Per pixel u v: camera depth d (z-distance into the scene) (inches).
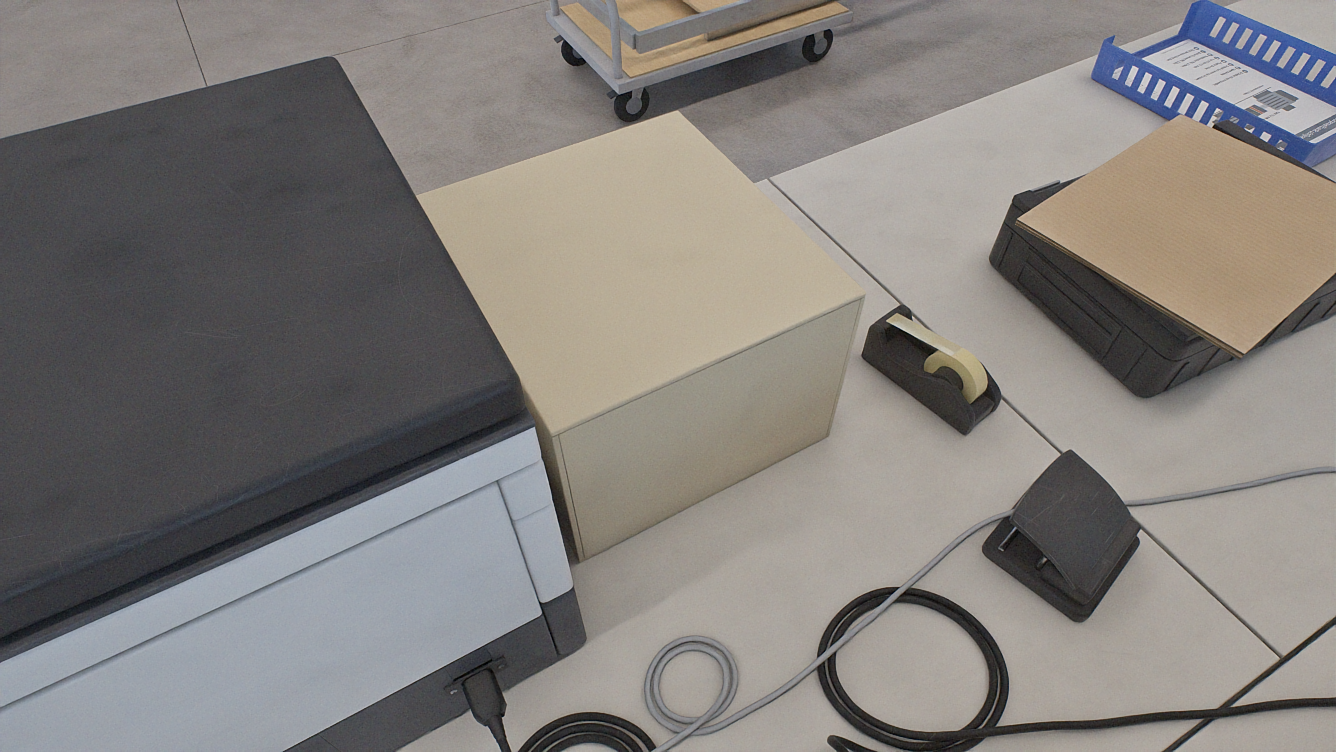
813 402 30.03
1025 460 32.14
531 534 20.28
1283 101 48.24
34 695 15.15
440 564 19.07
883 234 41.32
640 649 27.32
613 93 96.55
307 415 15.54
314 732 21.67
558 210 29.35
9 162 21.12
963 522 30.35
